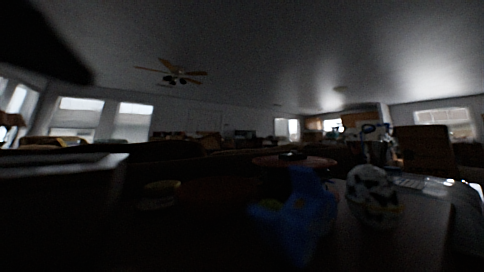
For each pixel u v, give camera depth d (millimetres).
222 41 1908
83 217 138
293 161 322
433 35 1777
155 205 237
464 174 2969
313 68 2648
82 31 1737
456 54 2181
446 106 4597
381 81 3249
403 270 138
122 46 2024
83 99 3467
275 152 629
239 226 205
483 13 1460
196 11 1452
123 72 2851
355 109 6541
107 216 159
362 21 1568
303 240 138
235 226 205
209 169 444
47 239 125
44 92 3142
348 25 1625
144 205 236
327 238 181
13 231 117
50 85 3206
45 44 92
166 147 496
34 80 2806
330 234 189
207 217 197
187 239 178
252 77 3063
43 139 2558
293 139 7419
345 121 6484
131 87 3727
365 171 218
